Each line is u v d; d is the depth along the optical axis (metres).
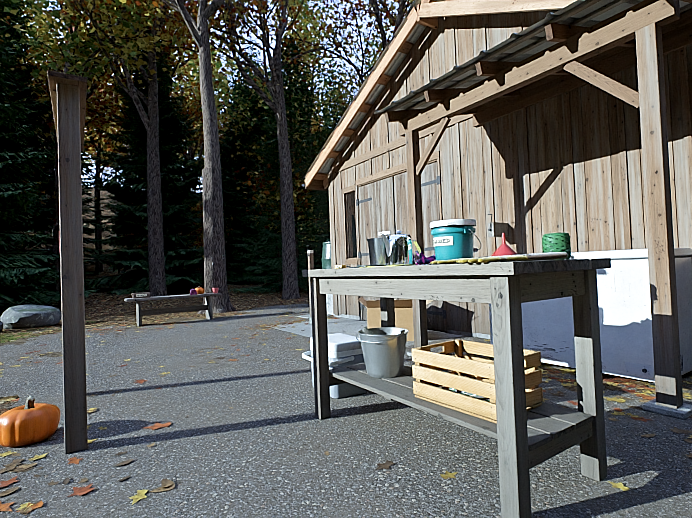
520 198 3.905
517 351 1.204
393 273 1.584
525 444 1.208
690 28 2.777
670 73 2.905
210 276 8.305
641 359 2.483
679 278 2.589
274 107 11.780
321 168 6.852
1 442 1.926
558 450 1.328
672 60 2.894
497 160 4.109
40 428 1.970
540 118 3.722
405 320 4.287
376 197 5.776
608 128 3.250
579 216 3.450
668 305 2.042
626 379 2.631
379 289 1.733
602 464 1.459
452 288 1.395
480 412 1.437
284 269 11.528
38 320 6.828
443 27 4.675
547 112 3.666
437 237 1.855
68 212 1.883
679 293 2.578
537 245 3.770
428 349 1.759
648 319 2.448
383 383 1.937
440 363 1.584
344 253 6.494
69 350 1.863
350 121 5.780
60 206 1.867
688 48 2.818
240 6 11.014
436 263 1.462
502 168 4.063
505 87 2.794
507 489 1.207
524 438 1.206
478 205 4.314
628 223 3.131
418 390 1.683
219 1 8.741
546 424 1.377
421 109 3.803
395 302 4.233
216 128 8.540
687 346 2.618
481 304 4.306
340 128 5.975
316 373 2.168
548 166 3.668
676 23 2.852
